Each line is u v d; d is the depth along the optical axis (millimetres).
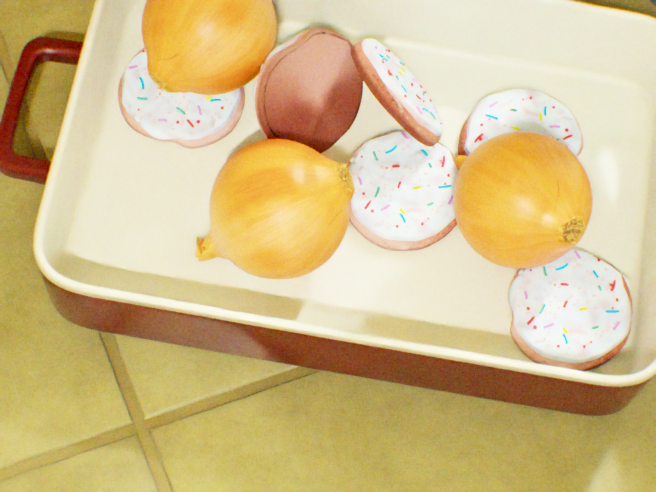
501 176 970
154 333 983
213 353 1004
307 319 1009
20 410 980
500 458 987
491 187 971
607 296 1012
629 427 1000
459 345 1008
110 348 1003
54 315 1008
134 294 941
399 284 1023
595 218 1051
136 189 1039
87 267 1015
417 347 938
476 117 1062
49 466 967
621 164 1069
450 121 1075
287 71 1020
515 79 1092
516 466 985
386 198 1033
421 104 1033
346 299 1016
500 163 973
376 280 1023
